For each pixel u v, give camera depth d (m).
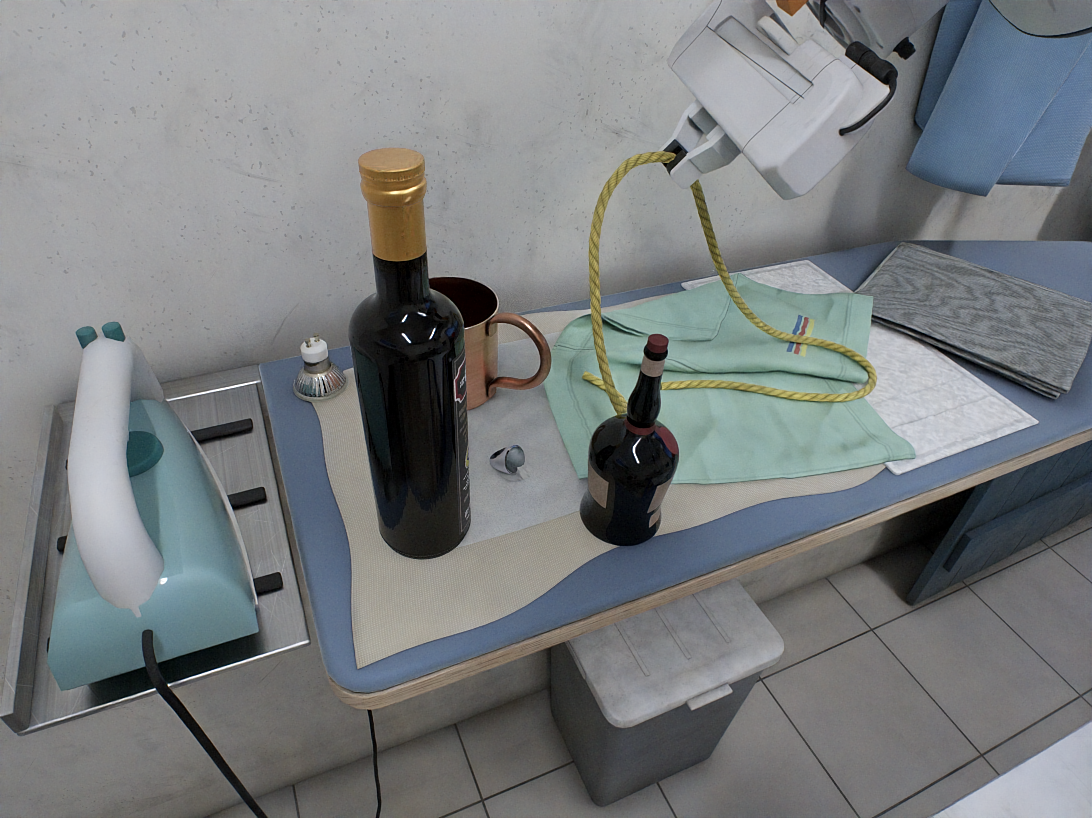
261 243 0.620
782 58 0.443
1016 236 1.089
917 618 1.532
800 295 0.792
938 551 1.444
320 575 0.480
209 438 0.602
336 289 0.677
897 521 1.583
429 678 0.442
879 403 0.648
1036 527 1.556
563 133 0.673
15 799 0.941
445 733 1.298
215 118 0.545
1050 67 0.705
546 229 0.732
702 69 0.500
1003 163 0.762
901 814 1.212
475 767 1.252
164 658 0.420
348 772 1.235
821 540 0.553
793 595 1.569
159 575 0.395
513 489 0.548
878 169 0.875
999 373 0.691
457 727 1.307
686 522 0.530
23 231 0.536
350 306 0.694
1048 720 1.355
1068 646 1.487
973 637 1.499
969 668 1.440
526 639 0.464
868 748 1.303
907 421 0.630
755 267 0.852
